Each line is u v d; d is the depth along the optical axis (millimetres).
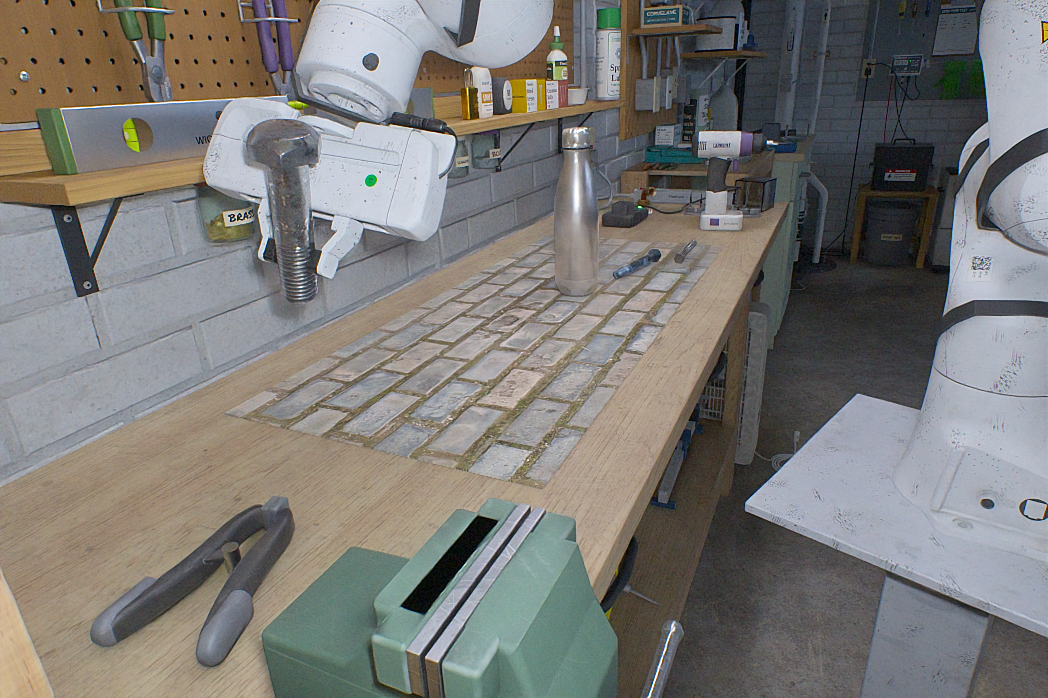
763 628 1568
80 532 557
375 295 1155
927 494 674
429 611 290
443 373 826
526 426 693
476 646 271
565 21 1666
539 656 283
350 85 498
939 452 660
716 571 1752
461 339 932
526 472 612
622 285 1141
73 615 468
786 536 1872
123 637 440
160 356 788
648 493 616
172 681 412
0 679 215
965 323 624
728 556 1804
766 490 727
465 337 939
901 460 731
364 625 344
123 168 625
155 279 769
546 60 1594
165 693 404
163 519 569
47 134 580
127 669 422
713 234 1477
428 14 486
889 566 618
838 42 4326
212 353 855
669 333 929
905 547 633
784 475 752
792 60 4364
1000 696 1377
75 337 696
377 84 496
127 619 439
